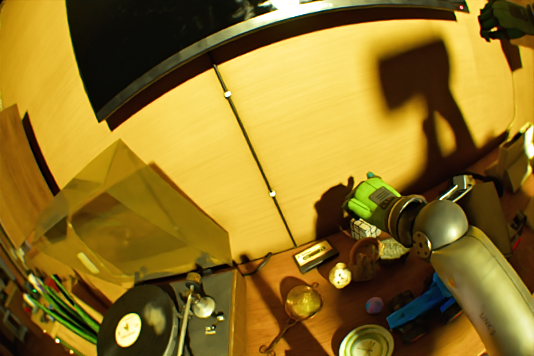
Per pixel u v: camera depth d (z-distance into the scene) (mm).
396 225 221
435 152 462
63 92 315
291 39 338
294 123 417
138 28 243
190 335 322
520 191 265
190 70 353
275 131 422
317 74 372
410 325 218
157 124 396
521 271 144
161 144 416
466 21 261
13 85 226
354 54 352
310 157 452
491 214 237
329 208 517
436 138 442
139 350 262
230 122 408
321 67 366
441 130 432
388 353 216
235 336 312
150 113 383
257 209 505
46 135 355
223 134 418
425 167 482
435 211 163
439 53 332
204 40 273
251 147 426
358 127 426
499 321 52
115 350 259
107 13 209
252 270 537
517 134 283
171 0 227
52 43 232
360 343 264
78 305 451
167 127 401
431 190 495
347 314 335
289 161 454
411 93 388
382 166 472
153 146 417
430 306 212
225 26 265
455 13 259
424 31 309
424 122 422
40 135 349
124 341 284
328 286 411
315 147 443
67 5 156
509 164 301
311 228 543
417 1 225
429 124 424
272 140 431
